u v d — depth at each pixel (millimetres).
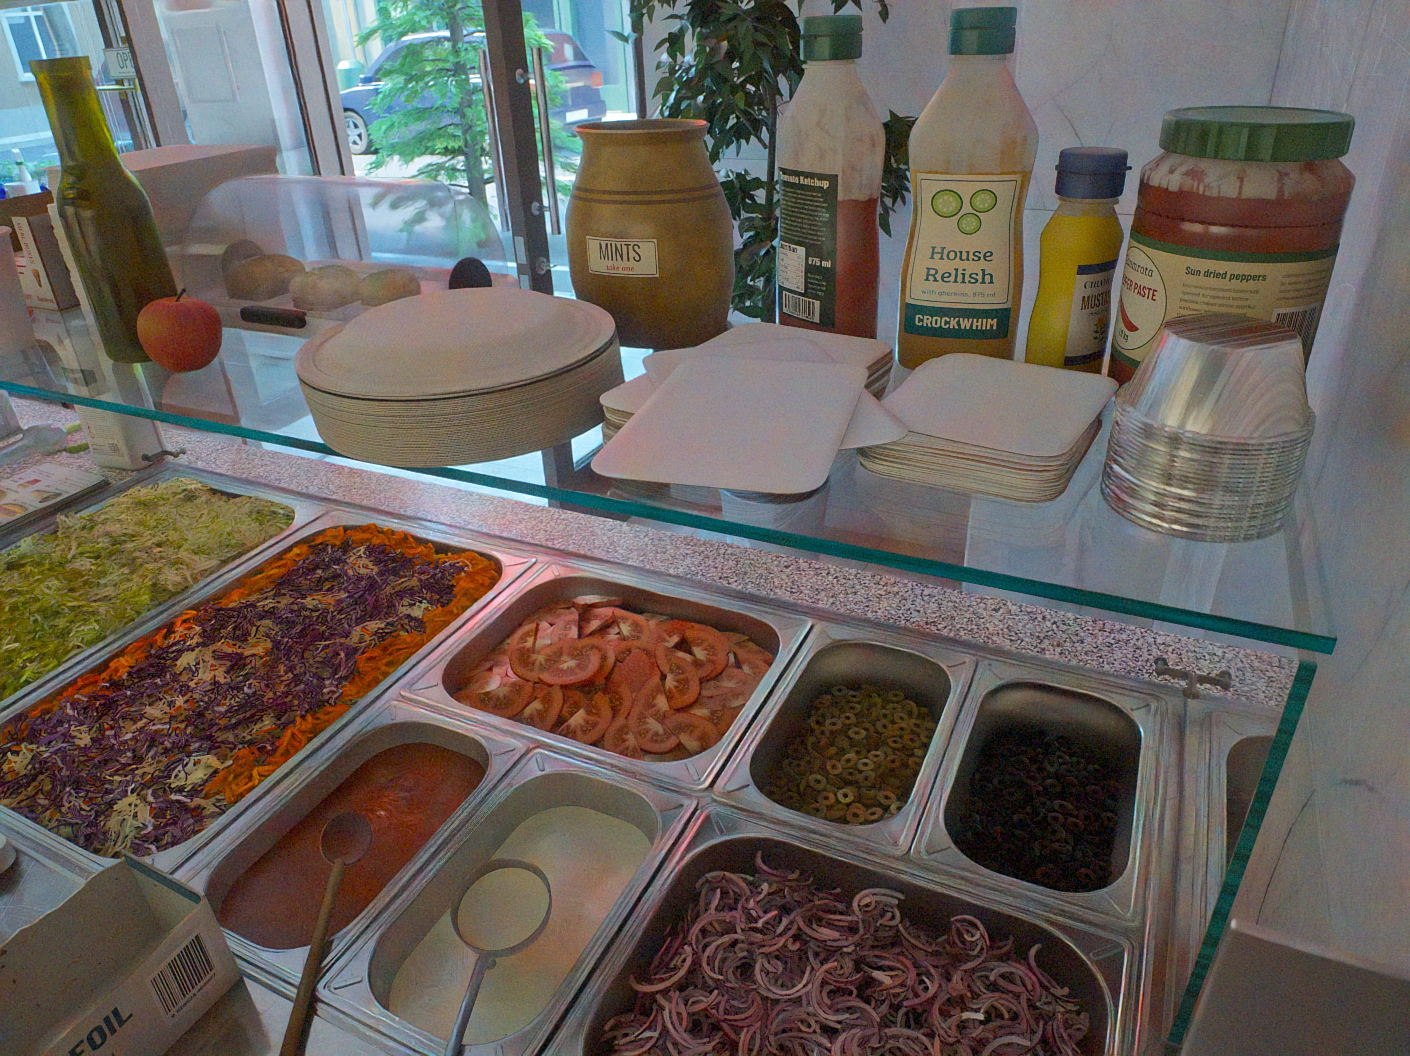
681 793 757
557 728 870
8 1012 568
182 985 579
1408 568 402
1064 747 854
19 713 868
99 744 846
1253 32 1527
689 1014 610
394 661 939
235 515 1187
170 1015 575
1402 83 582
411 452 607
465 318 665
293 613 1007
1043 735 868
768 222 1914
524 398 605
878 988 613
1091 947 617
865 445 525
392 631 975
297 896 711
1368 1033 185
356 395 593
